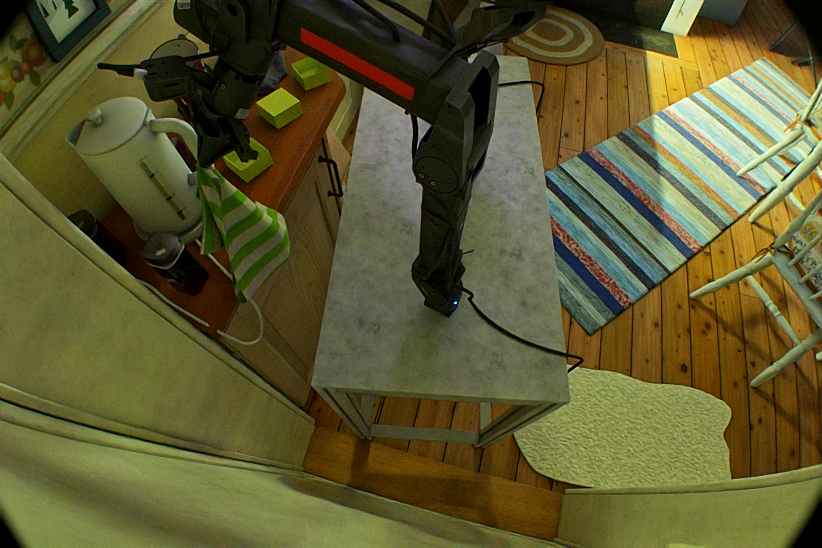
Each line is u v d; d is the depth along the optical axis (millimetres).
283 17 354
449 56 347
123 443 398
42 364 357
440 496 1326
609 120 2183
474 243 807
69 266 369
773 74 2478
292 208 893
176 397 596
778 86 2412
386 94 376
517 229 823
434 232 528
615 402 1463
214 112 457
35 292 337
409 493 1331
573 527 1160
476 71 351
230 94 449
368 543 343
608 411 1449
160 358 541
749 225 1854
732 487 591
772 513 479
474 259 790
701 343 1575
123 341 465
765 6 3046
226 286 704
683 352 1559
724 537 562
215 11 389
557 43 2516
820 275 1195
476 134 407
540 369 688
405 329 722
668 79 2381
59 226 352
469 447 1407
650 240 1802
